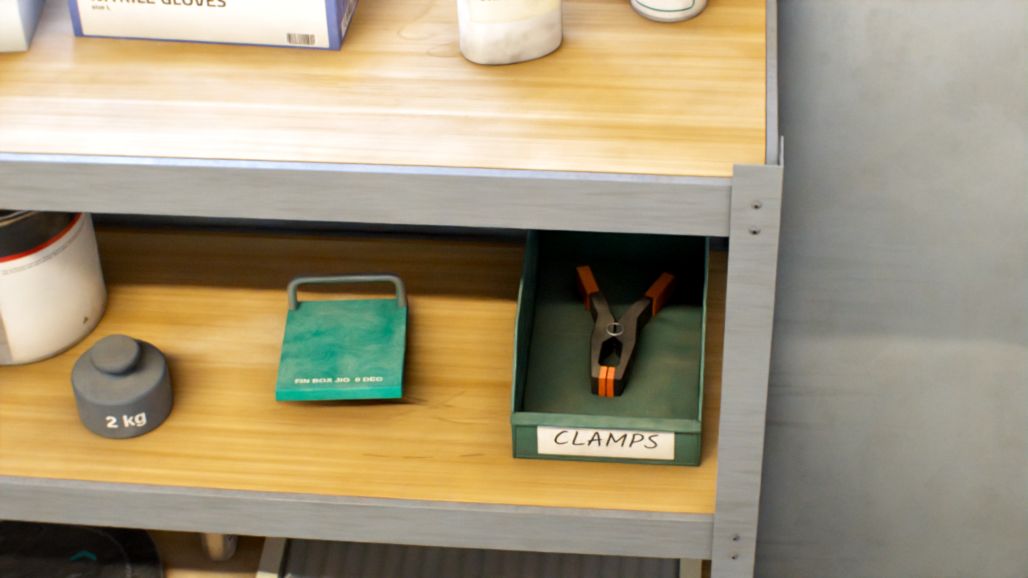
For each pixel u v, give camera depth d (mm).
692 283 1962
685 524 1750
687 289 1955
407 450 1816
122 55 1650
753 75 1604
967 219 1966
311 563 2170
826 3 1821
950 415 2138
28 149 1562
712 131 1553
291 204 1558
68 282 1882
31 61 1648
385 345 1873
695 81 1600
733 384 1633
